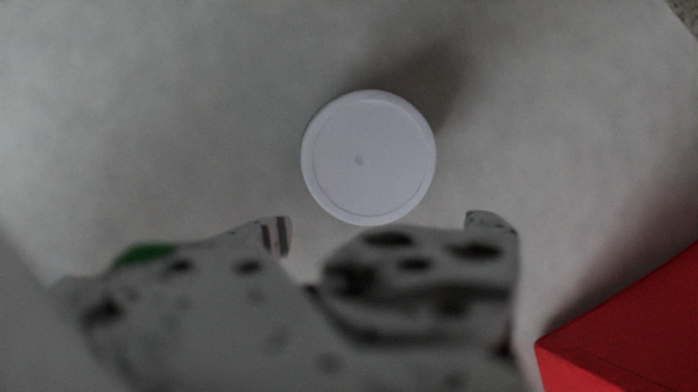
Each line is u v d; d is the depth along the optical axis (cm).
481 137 24.6
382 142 18.5
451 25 23.5
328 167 18.4
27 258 22.2
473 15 23.5
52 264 22.5
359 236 5.3
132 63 21.6
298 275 24.4
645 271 27.6
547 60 24.4
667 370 15.2
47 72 21.0
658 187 26.8
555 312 27.0
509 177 25.1
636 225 26.9
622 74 25.2
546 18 24.1
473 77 24.0
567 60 24.6
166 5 21.4
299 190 23.7
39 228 22.1
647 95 25.7
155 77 21.9
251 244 5.5
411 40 23.3
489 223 10.2
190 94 22.3
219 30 22.0
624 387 16.0
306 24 22.5
